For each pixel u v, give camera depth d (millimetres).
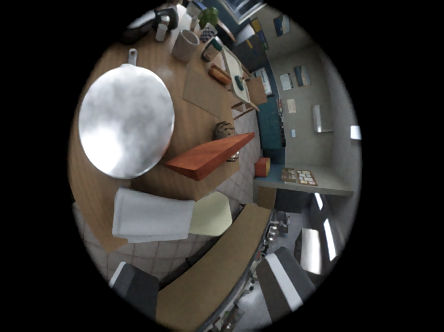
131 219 107
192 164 83
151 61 136
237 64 481
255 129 2742
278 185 1993
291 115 2193
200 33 229
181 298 411
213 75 309
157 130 131
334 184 846
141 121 106
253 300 940
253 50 1297
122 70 53
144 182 176
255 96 737
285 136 2609
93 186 74
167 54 163
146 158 124
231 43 1266
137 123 102
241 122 1972
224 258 894
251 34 857
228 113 414
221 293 476
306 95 1502
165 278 679
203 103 297
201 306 351
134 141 104
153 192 193
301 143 2183
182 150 254
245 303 928
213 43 193
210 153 100
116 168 84
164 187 217
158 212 162
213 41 187
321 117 1333
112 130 71
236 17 635
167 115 139
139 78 81
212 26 187
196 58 247
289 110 2185
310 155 1987
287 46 1007
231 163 443
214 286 560
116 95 61
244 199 2245
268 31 791
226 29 842
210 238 1356
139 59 108
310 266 690
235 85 443
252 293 1135
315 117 1448
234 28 909
